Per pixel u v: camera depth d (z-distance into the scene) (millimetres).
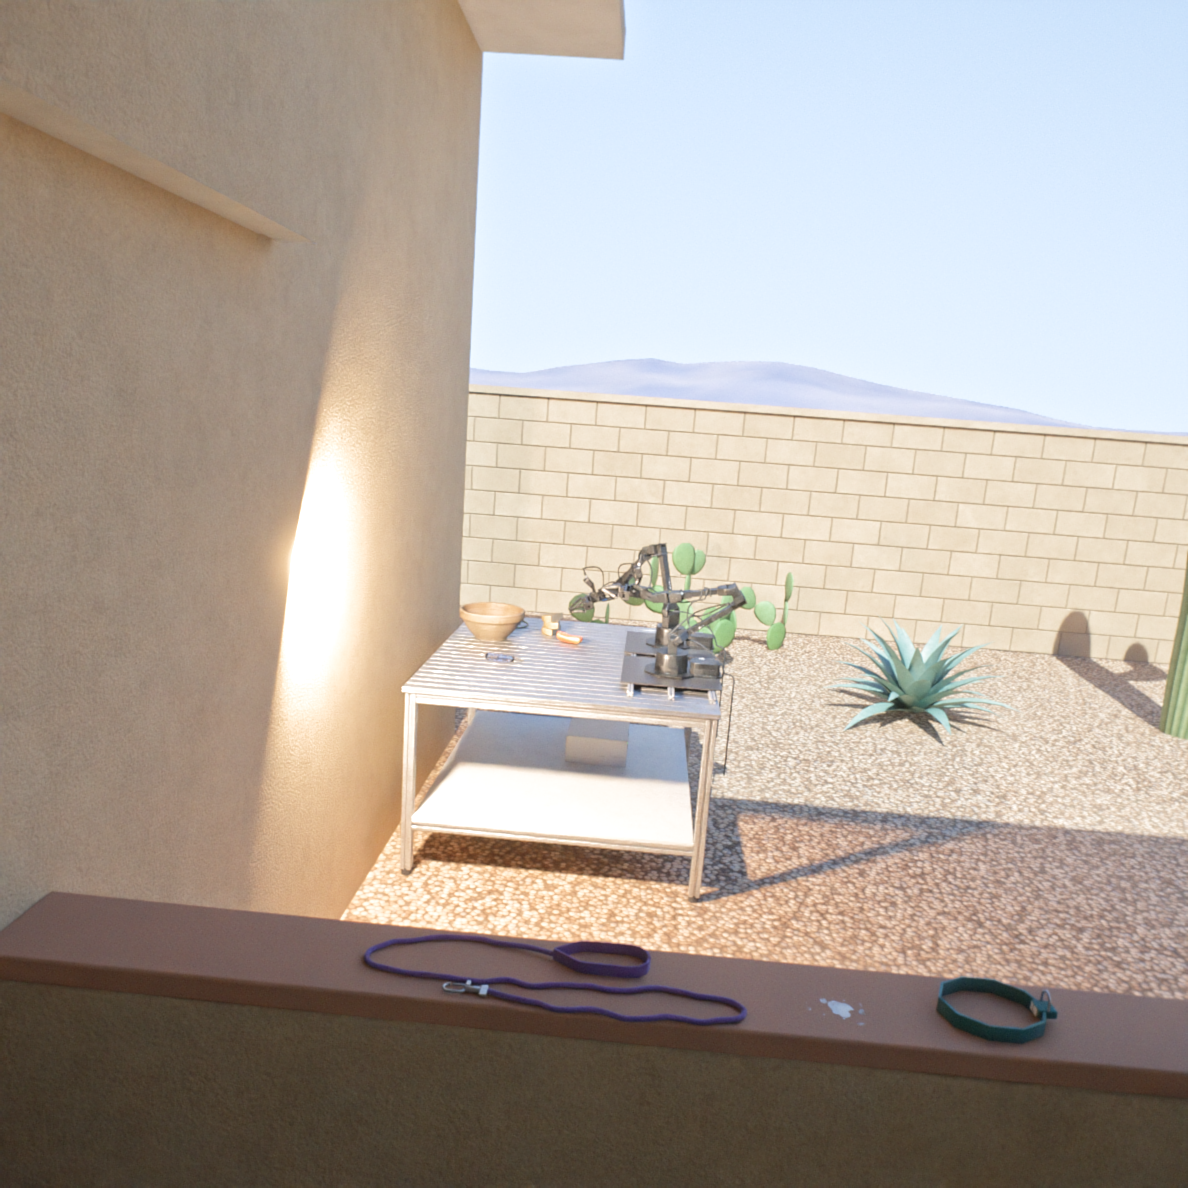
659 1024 1253
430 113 3365
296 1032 1290
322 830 2800
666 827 3393
